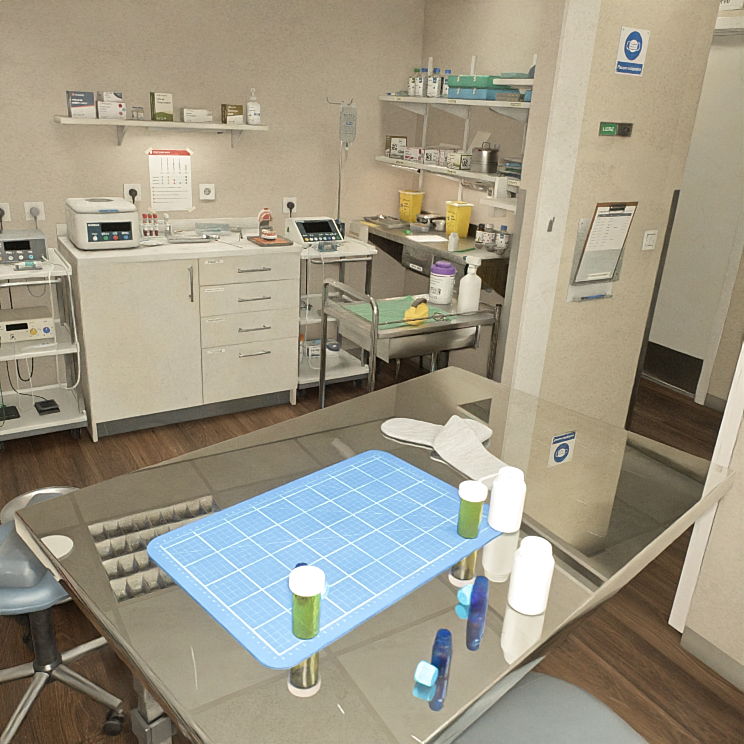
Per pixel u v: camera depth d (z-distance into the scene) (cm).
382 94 395.6
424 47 397.0
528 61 331.9
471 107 370.7
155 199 349.0
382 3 377.2
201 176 357.6
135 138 334.9
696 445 359.3
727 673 208.1
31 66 302.8
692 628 216.6
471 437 122.9
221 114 344.7
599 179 258.6
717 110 385.0
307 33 361.3
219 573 87.7
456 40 373.1
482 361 393.5
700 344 414.4
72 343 310.7
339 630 79.5
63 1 300.9
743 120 373.6
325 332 277.5
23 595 156.5
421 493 108.7
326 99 379.0
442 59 385.1
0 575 155.3
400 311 271.9
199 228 364.7
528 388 275.0
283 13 351.5
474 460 118.7
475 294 271.6
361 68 383.6
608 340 294.3
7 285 280.5
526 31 330.3
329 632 79.1
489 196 362.6
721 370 398.8
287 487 108.0
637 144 263.0
